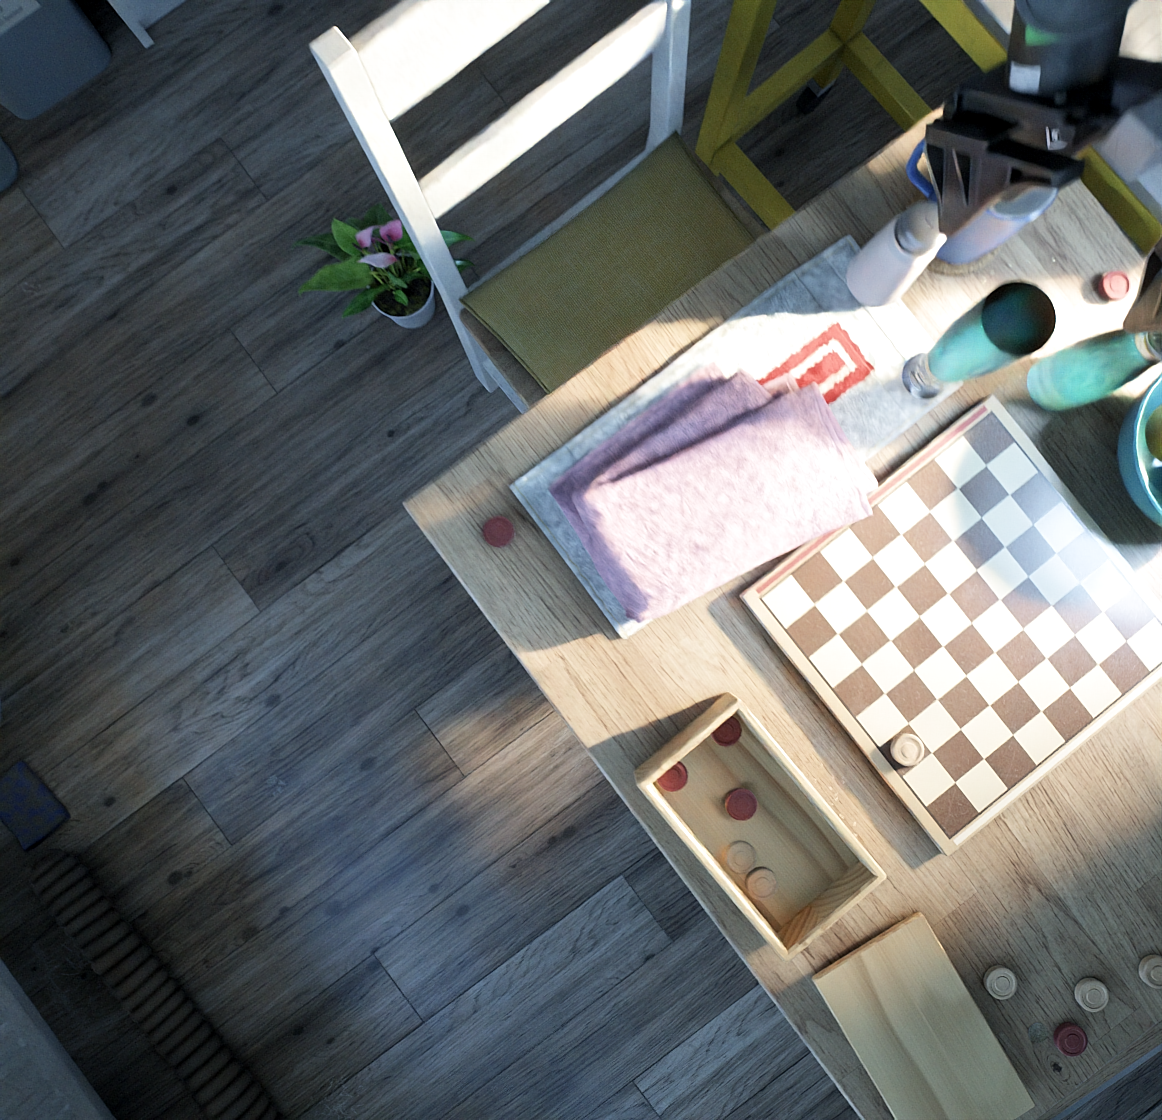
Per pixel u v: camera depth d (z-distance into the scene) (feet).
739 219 3.195
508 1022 4.614
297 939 4.625
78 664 4.675
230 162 4.780
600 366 2.295
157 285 4.753
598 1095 4.602
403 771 4.661
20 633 4.680
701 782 2.230
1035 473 2.253
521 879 4.642
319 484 4.715
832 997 2.189
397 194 2.446
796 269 2.307
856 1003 2.188
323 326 4.747
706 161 4.225
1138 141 1.228
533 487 2.267
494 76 4.804
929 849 2.252
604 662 2.267
